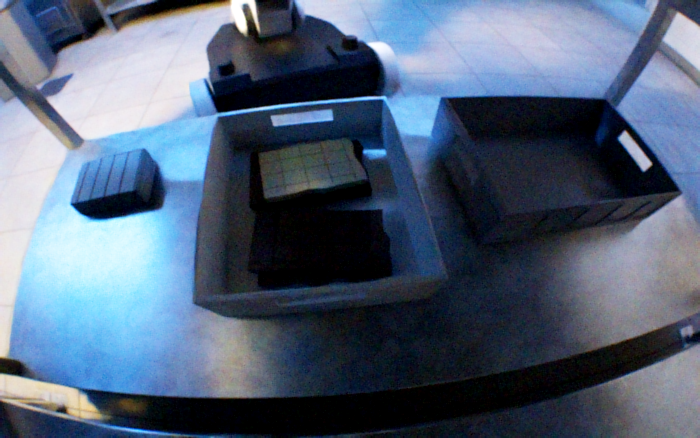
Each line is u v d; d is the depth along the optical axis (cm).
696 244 50.9
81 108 113.6
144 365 43.8
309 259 47.9
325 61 85.8
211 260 45.5
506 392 56.8
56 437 35.2
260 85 82.6
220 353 45.1
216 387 42.3
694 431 30.2
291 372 43.6
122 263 53.3
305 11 149.6
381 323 47.2
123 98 113.8
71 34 148.2
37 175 93.8
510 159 62.6
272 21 83.6
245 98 84.8
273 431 54.5
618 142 58.6
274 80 82.9
